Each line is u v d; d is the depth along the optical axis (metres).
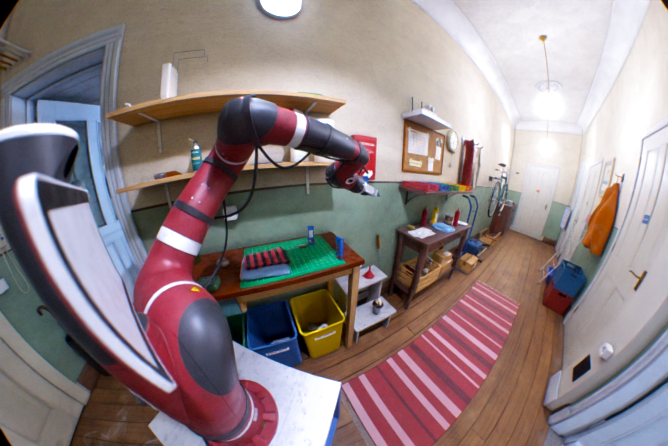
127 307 0.082
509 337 0.910
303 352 1.060
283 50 0.577
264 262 0.679
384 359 1.001
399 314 1.421
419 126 1.167
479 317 1.214
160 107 0.343
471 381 0.692
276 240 0.975
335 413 0.491
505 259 2.158
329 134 0.375
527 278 1.591
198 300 0.178
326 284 1.293
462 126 1.485
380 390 0.775
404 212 1.433
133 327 0.066
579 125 1.206
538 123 2.159
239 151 0.302
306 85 0.719
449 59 1.060
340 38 0.656
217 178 0.327
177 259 0.239
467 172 1.627
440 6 0.673
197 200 0.281
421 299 1.584
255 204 0.843
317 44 0.629
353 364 0.977
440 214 1.777
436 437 0.430
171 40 0.284
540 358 0.602
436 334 1.145
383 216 1.323
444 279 1.867
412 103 1.026
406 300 1.449
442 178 1.570
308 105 0.687
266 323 1.060
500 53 0.979
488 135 1.934
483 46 1.002
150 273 0.185
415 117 1.008
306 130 0.328
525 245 2.600
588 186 1.044
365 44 0.729
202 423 0.099
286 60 0.611
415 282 1.319
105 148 0.307
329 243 0.938
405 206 1.413
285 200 0.918
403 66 0.905
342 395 0.757
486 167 2.193
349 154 0.459
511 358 0.730
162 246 0.220
